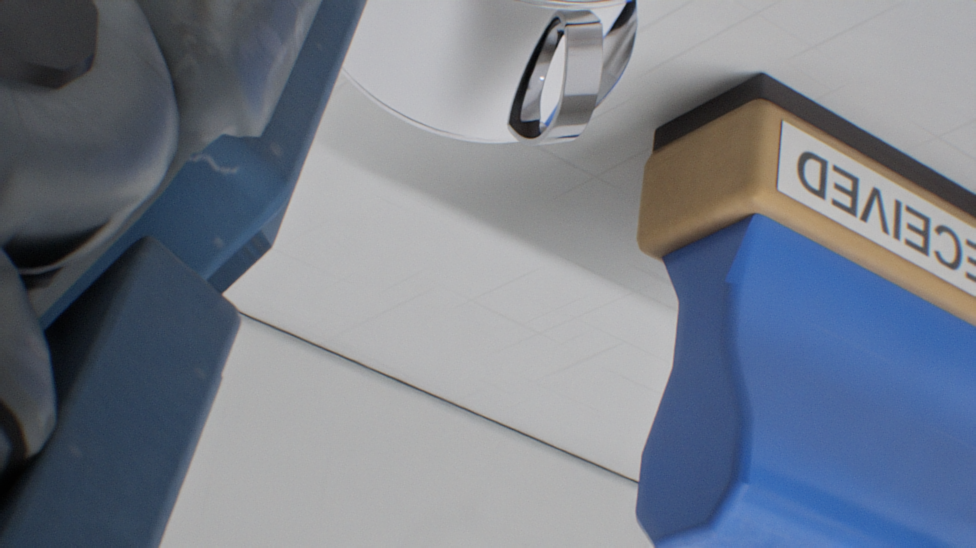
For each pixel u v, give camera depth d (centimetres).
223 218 6.3
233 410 32.6
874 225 25.8
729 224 25.4
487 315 32.5
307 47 7.0
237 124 6.3
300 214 30.4
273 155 6.4
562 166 28.3
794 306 25.4
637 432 35.6
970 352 26.8
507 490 35.4
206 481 32.0
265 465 32.7
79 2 5.8
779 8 24.5
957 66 25.0
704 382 24.6
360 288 32.2
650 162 26.7
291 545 32.5
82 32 5.7
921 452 25.8
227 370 32.8
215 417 32.4
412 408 34.7
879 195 26.1
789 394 24.7
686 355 25.1
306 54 7.0
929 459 25.8
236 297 33.0
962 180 27.3
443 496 34.6
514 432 36.0
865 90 25.7
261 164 6.3
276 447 32.9
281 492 32.7
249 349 33.1
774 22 24.7
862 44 24.9
